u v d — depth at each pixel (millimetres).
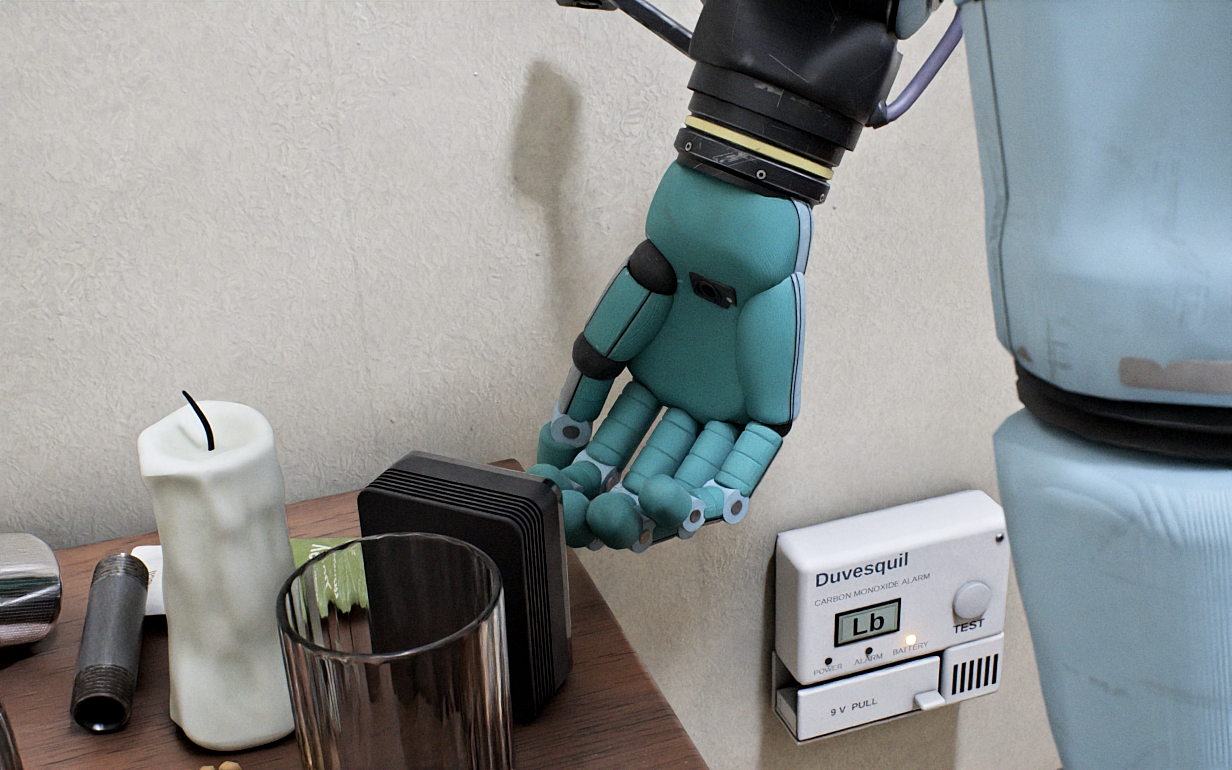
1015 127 243
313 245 687
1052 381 241
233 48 641
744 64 558
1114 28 222
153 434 530
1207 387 219
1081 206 230
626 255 740
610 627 617
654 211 598
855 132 576
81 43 621
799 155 568
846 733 918
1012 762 976
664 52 705
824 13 561
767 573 849
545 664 564
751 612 856
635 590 824
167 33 630
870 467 842
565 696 580
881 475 847
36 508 694
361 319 709
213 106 648
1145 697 235
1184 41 215
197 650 547
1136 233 224
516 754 553
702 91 571
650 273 602
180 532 526
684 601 837
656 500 578
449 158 691
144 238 661
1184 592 224
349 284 700
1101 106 225
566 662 580
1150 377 225
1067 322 234
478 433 753
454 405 743
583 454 641
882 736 929
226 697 551
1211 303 216
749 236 570
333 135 670
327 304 700
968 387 842
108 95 632
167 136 647
